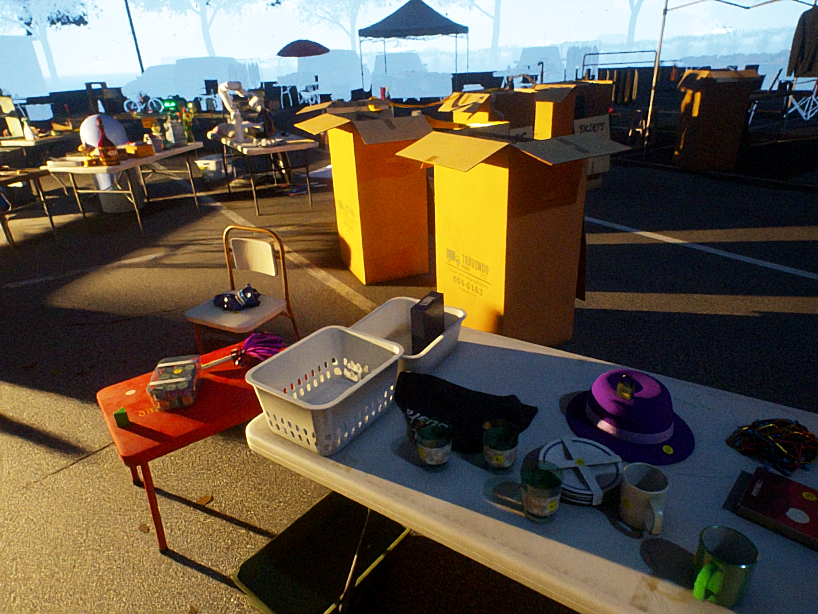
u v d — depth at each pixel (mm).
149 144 5320
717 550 915
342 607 1544
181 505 2119
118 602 1755
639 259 4272
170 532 2001
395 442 1265
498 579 1763
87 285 4292
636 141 9227
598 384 1262
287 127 13391
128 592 1786
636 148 8608
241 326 2533
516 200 2562
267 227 5549
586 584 915
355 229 3976
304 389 1422
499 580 1759
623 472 1014
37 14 37595
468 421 1275
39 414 2723
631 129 8569
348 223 4124
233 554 1899
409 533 1824
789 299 3515
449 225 2996
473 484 1133
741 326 3218
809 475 1119
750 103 9187
